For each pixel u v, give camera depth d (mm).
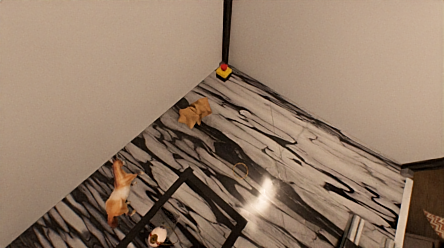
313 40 524
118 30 376
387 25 390
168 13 453
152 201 551
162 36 482
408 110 494
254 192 576
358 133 675
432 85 417
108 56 392
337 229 529
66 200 544
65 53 323
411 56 403
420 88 437
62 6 281
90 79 390
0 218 415
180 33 530
